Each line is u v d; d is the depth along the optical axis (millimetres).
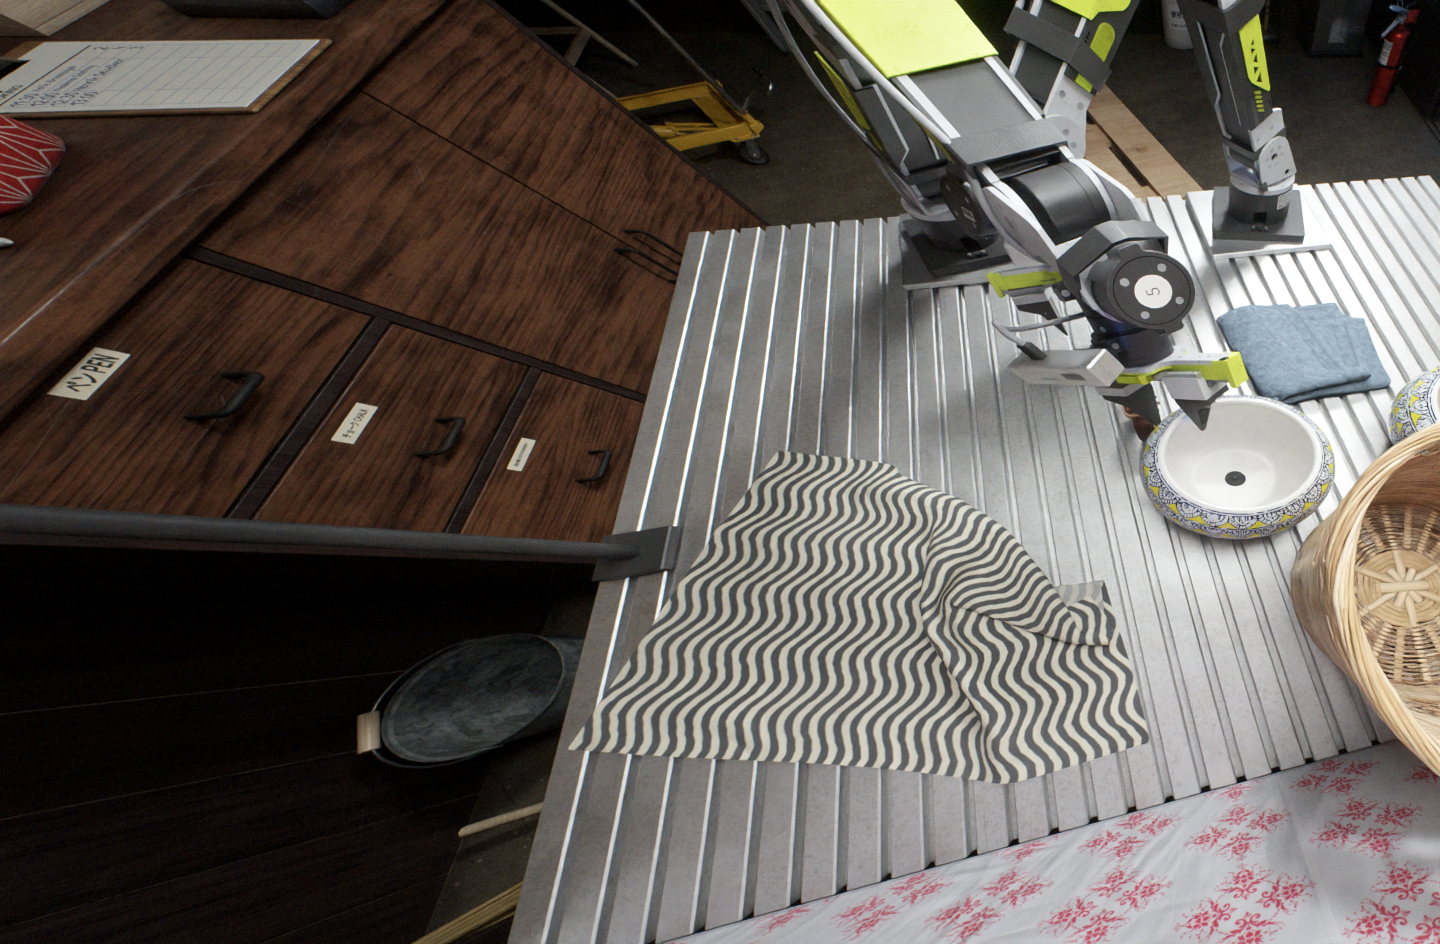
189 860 646
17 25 574
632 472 508
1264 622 493
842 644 446
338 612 793
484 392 698
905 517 496
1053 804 412
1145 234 291
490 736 832
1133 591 487
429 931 816
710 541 480
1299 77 2300
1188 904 271
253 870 686
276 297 549
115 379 456
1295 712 457
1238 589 495
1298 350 608
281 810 714
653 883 366
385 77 666
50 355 421
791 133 1851
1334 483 560
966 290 654
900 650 447
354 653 800
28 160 477
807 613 456
